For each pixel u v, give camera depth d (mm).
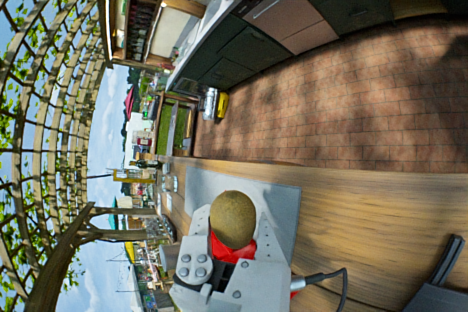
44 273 433
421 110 575
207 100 2300
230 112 2387
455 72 292
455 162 365
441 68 387
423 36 435
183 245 91
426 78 509
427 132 547
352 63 982
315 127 1270
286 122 1530
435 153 497
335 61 1107
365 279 141
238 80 2051
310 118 1314
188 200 700
